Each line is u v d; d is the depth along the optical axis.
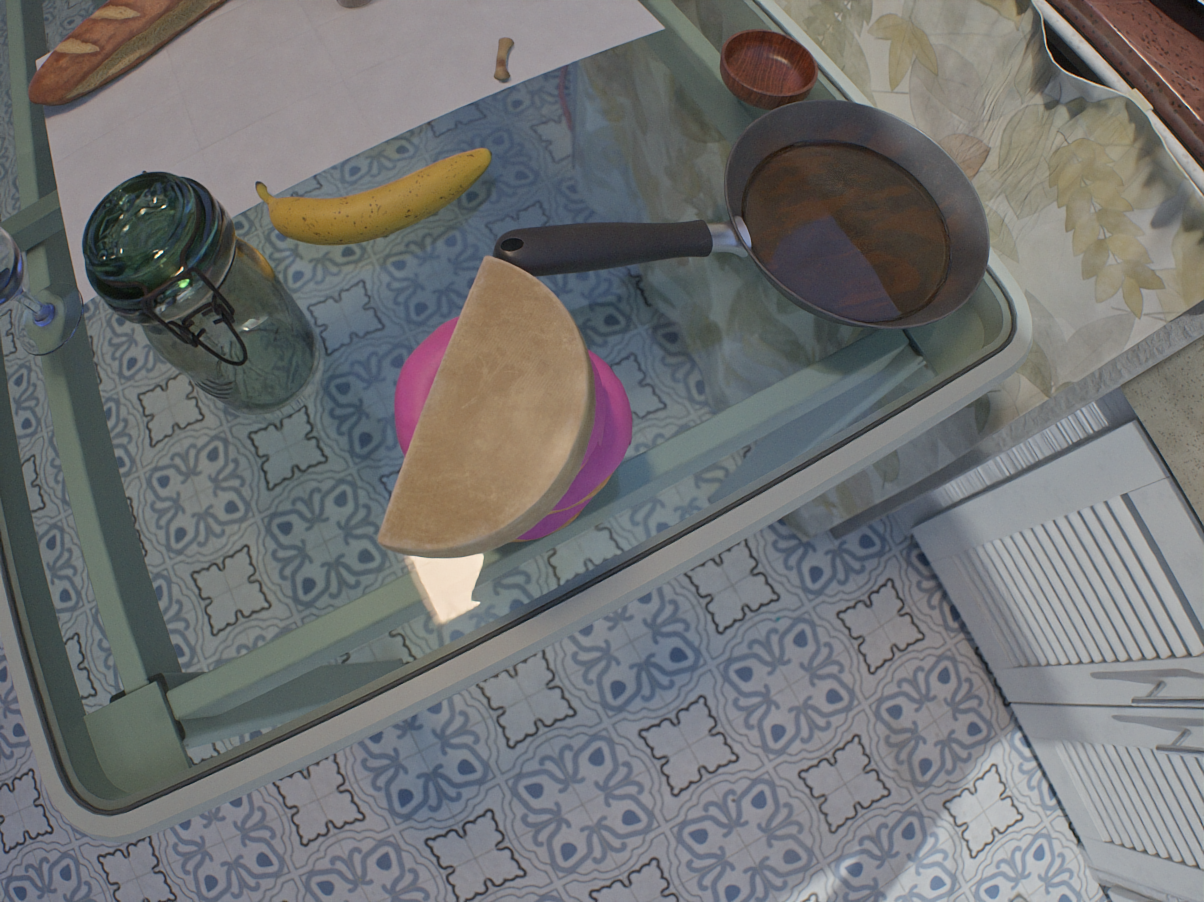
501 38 0.537
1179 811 0.732
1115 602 0.744
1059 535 0.801
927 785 1.071
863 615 1.165
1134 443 0.624
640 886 1.019
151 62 0.545
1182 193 0.326
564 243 0.404
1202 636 0.625
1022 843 1.032
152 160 0.507
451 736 1.091
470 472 0.283
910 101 0.504
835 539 1.201
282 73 0.536
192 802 0.359
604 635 1.149
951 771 1.078
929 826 1.048
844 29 0.531
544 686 1.121
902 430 0.443
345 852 1.022
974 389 0.454
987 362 0.460
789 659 1.141
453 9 0.561
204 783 0.363
